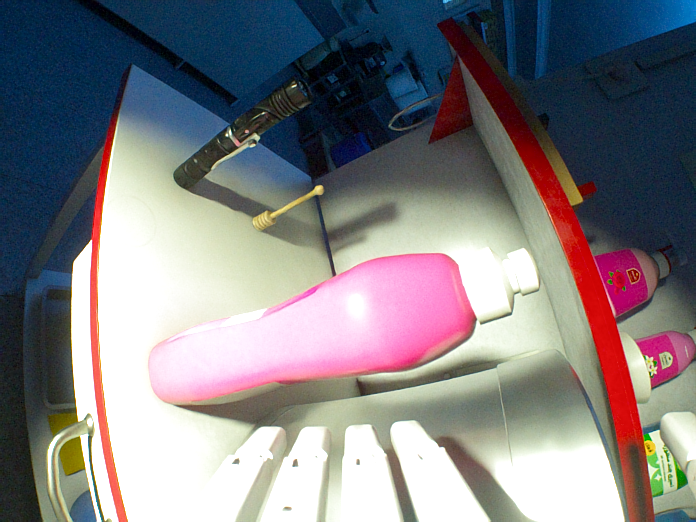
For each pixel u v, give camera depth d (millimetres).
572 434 125
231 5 1292
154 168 273
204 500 63
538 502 111
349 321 127
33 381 493
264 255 394
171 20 1256
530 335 384
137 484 161
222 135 260
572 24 2502
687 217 290
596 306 198
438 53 4185
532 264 123
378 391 477
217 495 65
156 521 159
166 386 188
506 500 122
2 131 661
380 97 2511
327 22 1540
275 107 239
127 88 259
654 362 251
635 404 169
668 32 305
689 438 54
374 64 3722
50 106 836
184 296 264
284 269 423
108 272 203
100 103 1054
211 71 1665
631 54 340
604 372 186
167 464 188
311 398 374
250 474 77
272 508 62
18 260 664
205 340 174
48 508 404
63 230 444
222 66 1655
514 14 3480
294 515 59
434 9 3399
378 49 3551
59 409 523
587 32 2331
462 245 451
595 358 222
